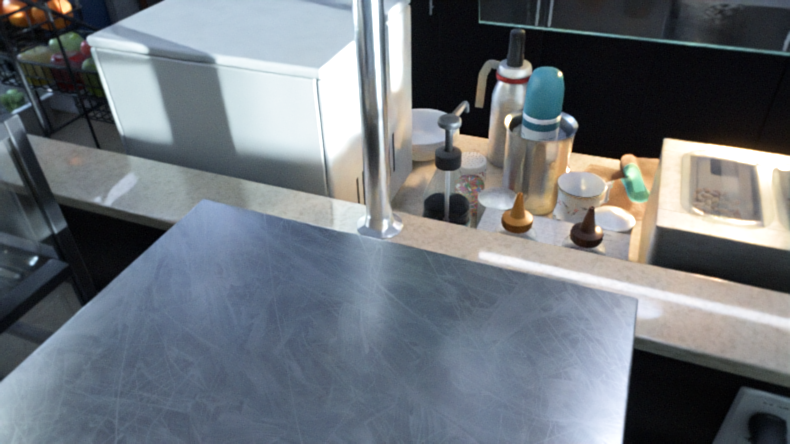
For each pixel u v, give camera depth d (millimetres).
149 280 487
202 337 437
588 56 2692
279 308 458
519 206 821
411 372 407
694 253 748
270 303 463
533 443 363
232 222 546
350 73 859
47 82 1184
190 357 422
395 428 373
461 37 2857
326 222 784
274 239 525
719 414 665
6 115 493
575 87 2794
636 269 698
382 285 475
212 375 409
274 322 447
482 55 2870
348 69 851
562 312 447
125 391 401
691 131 2716
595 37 2634
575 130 1077
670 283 678
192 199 833
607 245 865
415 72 3051
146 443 369
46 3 972
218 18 945
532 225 906
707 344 607
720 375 633
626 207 1147
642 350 652
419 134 1373
